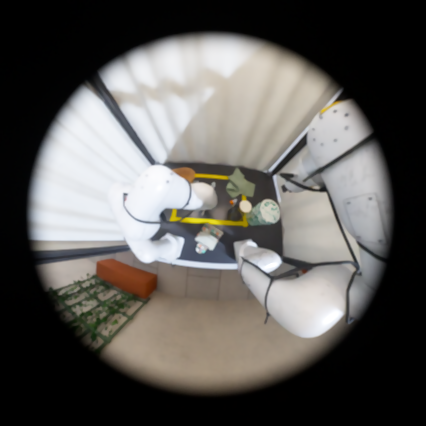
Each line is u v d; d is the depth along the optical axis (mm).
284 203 543
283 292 80
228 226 538
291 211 498
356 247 119
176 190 136
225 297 973
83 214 209
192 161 724
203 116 318
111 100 149
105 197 308
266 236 526
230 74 148
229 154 582
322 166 51
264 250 288
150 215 123
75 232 169
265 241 517
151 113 278
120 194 121
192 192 199
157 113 287
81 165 168
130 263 1032
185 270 1065
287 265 1091
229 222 544
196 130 410
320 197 287
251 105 243
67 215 143
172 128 390
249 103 238
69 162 125
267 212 380
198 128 395
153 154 556
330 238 222
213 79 164
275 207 388
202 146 517
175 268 1065
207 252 494
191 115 324
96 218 268
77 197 174
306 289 65
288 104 192
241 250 431
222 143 497
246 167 728
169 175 117
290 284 85
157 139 454
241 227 538
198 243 506
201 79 164
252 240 518
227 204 575
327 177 51
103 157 255
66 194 134
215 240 509
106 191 317
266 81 140
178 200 156
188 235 516
